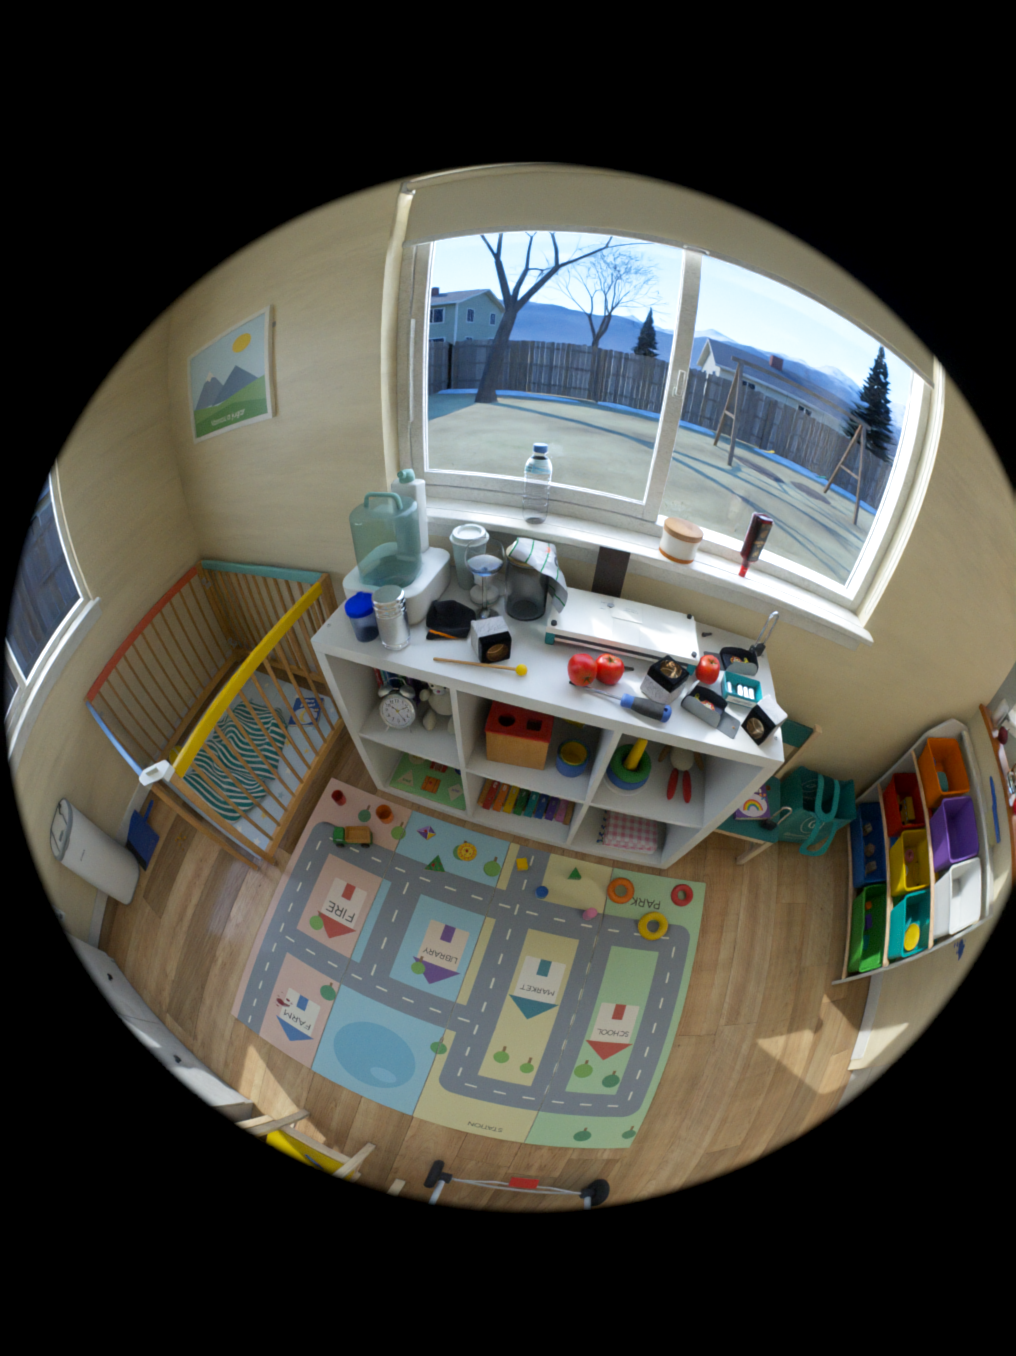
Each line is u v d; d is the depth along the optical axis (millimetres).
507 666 824
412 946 1053
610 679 797
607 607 913
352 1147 395
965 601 559
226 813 1222
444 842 1314
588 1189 302
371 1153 396
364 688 1123
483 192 243
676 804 1055
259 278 363
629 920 1158
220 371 639
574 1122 616
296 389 737
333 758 1496
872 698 968
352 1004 871
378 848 1269
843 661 928
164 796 685
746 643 962
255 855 1149
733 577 869
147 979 581
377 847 1271
